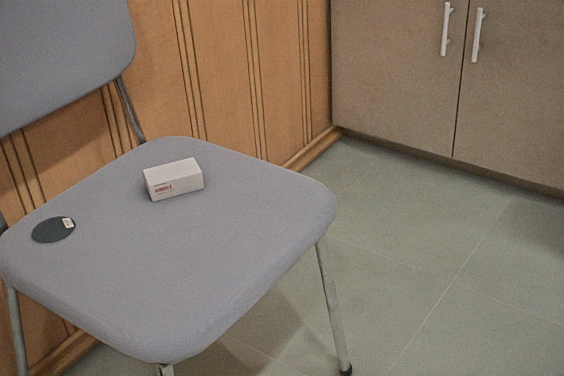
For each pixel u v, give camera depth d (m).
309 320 1.433
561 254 1.566
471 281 1.506
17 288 0.926
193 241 0.948
